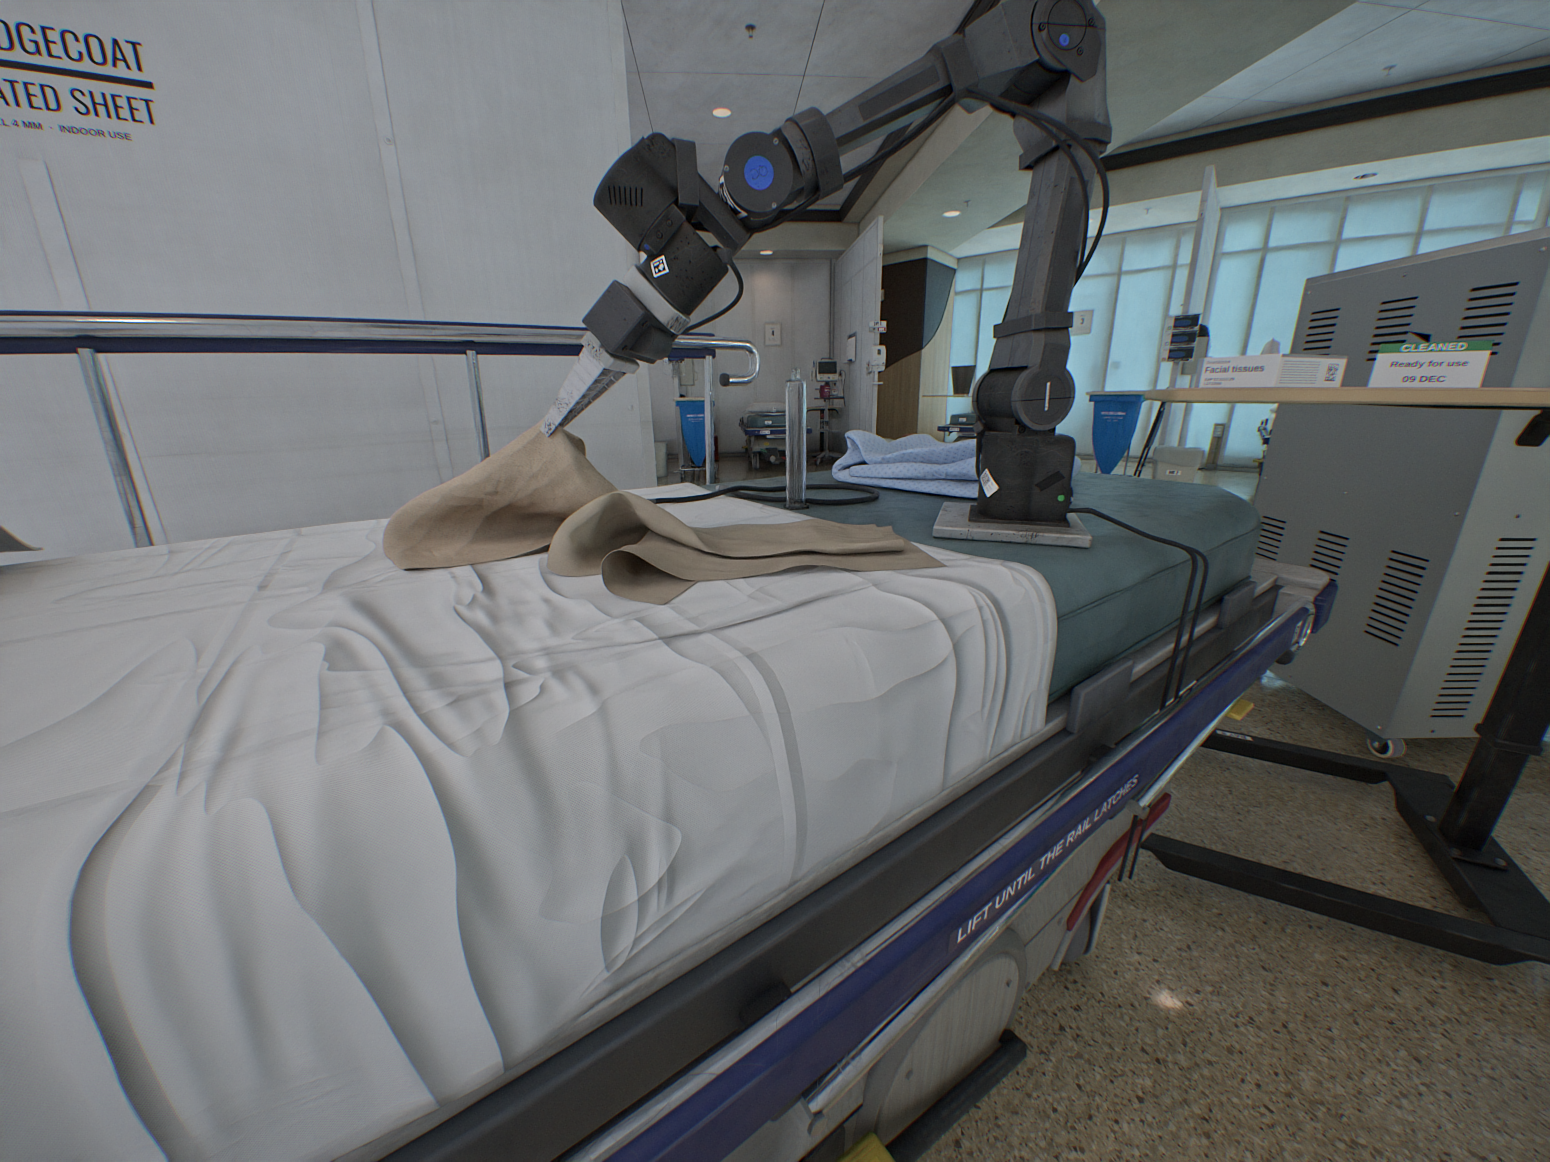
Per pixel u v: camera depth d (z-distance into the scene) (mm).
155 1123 158
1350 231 5174
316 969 177
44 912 149
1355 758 1210
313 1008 177
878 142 5453
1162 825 1144
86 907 153
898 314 7766
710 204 433
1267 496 1603
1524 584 1134
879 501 747
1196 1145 639
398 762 211
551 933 221
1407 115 4267
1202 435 6350
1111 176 5648
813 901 321
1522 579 1131
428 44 1192
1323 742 1393
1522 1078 674
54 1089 143
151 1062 154
